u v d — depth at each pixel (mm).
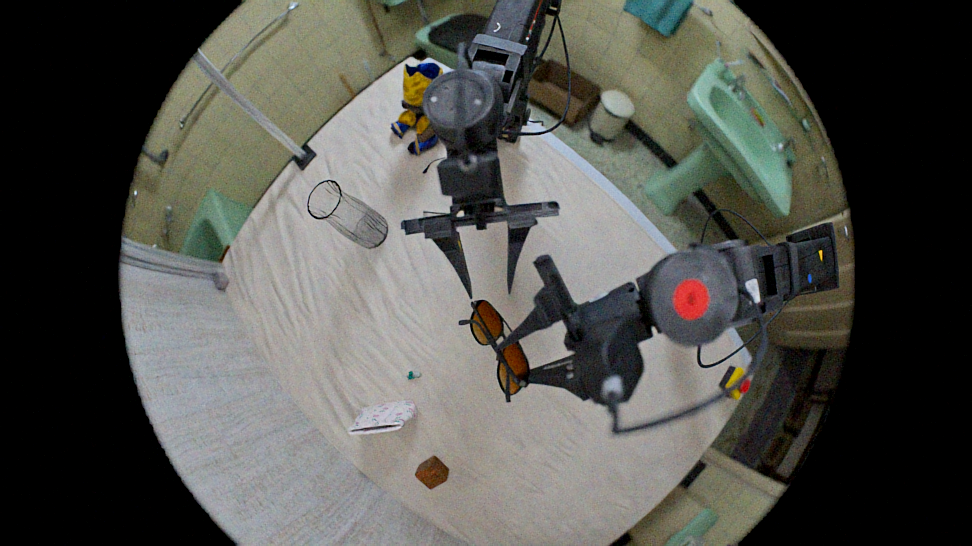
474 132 216
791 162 582
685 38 632
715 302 129
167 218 629
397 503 489
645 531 843
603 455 515
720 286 128
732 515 553
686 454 506
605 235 569
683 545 564
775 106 480
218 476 177
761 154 670
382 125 601
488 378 538
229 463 227
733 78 587
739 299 160
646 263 562
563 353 542
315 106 1199
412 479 509
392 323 549
